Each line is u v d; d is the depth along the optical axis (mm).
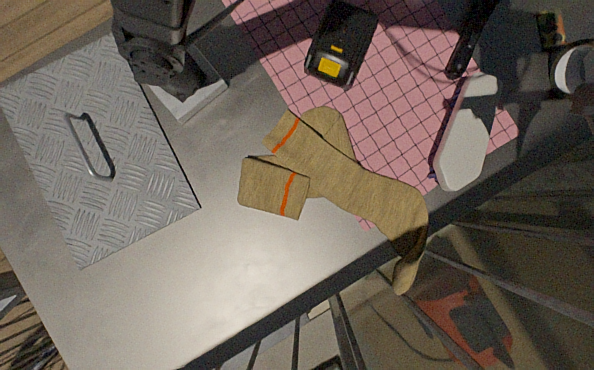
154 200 393
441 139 372
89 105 398
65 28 1227
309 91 402
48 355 1067
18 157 401
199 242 396
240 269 394
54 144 396
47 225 397
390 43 405
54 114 398
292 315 392
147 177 394
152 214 392
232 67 405
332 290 393
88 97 399
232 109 403
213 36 407
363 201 388
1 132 402
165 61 277
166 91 365
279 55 404
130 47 257
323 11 406
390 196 387
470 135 354
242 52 406
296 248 395
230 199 398
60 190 394
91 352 390
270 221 397
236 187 399
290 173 379
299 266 394
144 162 395
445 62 404
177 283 394
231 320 392
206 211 397
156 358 390
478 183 398
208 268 394
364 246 395
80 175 395
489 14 380
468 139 354
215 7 408
